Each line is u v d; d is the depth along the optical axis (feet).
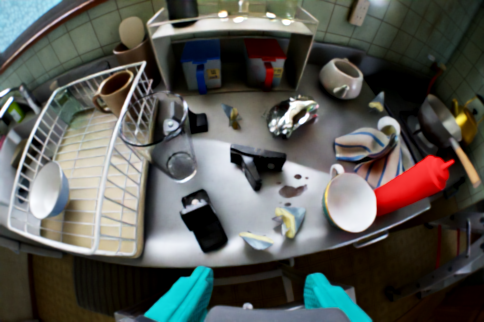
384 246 3.095
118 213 0.861
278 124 1.142
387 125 1.194
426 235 3.120
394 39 1.373
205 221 0.777
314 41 1.490
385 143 1.035
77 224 0.782
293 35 1.283
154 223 0.870
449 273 1.228
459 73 1.239
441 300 1.901
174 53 1.446
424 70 1.702
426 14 0.908
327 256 3.053
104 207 0.866
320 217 0.935
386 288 2.569
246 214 0.932
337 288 0.256
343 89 1.201
